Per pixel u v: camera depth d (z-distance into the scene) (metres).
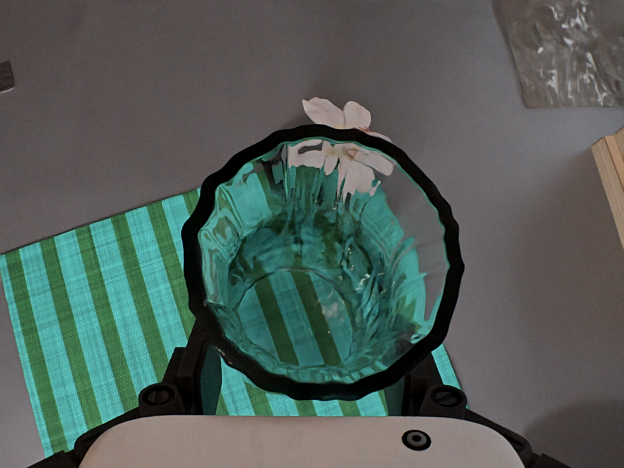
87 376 0.309
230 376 0.313
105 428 0.145
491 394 0.317
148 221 0.336
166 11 0.380
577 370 0.323
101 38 0.372
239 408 0.308
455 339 0.325
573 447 0.310
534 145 0.363
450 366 0.319
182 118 0.357
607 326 0.331
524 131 0.366
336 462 0.108
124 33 0.374
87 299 0.321
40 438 0.299
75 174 0.344
